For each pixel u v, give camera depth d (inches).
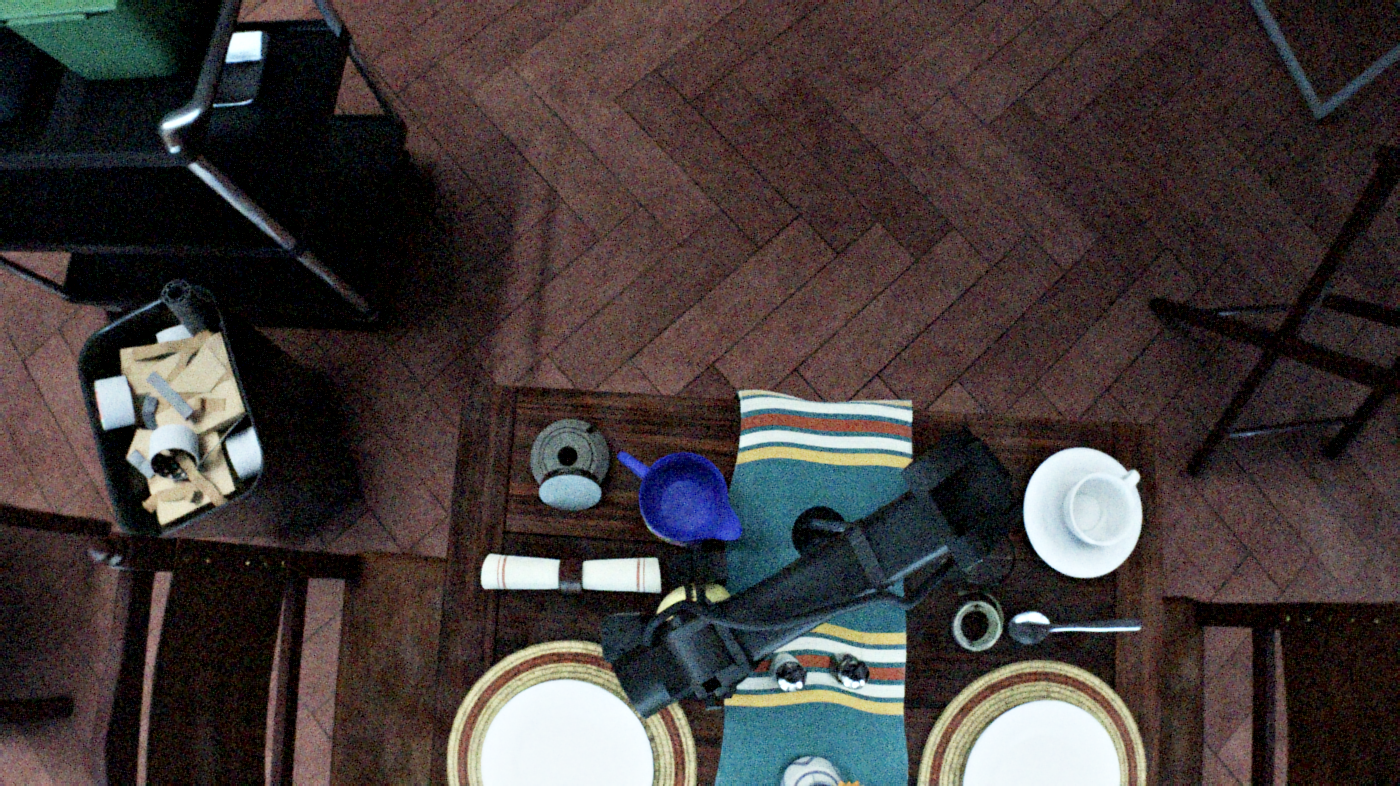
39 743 64.74
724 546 40.64
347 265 67.93
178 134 38.70
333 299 67.32
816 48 79.27
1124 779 38.24
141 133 40.49
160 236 53.82
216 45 37.75
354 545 69.14
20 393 71.27
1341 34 81.68
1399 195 77.70
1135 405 72.56
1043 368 73.12
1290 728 42.06
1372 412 65.55
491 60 78.58
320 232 68.51
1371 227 76.81
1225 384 73.10
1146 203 76.62
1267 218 76.65
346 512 69.69
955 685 39.33
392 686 49.74
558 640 39.54
